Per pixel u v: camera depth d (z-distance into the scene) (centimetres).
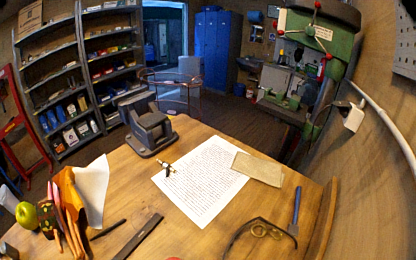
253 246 27.3
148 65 607.7
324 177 48.7
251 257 25.3
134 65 196.5
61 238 21.9
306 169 93.4
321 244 20.2
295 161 80.2
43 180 119.7
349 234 15.4
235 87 301.8
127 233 28.3
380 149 16.0
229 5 227.0
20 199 83.5
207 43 266.1
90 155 164.4
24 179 109.3
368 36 21.5
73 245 20.0
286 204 35.2
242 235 29.6
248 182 41.4
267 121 238.0
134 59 194.1
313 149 100.2
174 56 598.4
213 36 248.6
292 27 44.6
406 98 7.0
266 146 188.4
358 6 21.9
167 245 27.4
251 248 26.9
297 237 27.4
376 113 20.2
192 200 36.8
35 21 41.5
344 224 19.2
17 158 98.5
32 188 104.5
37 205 17.6
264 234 28.6
